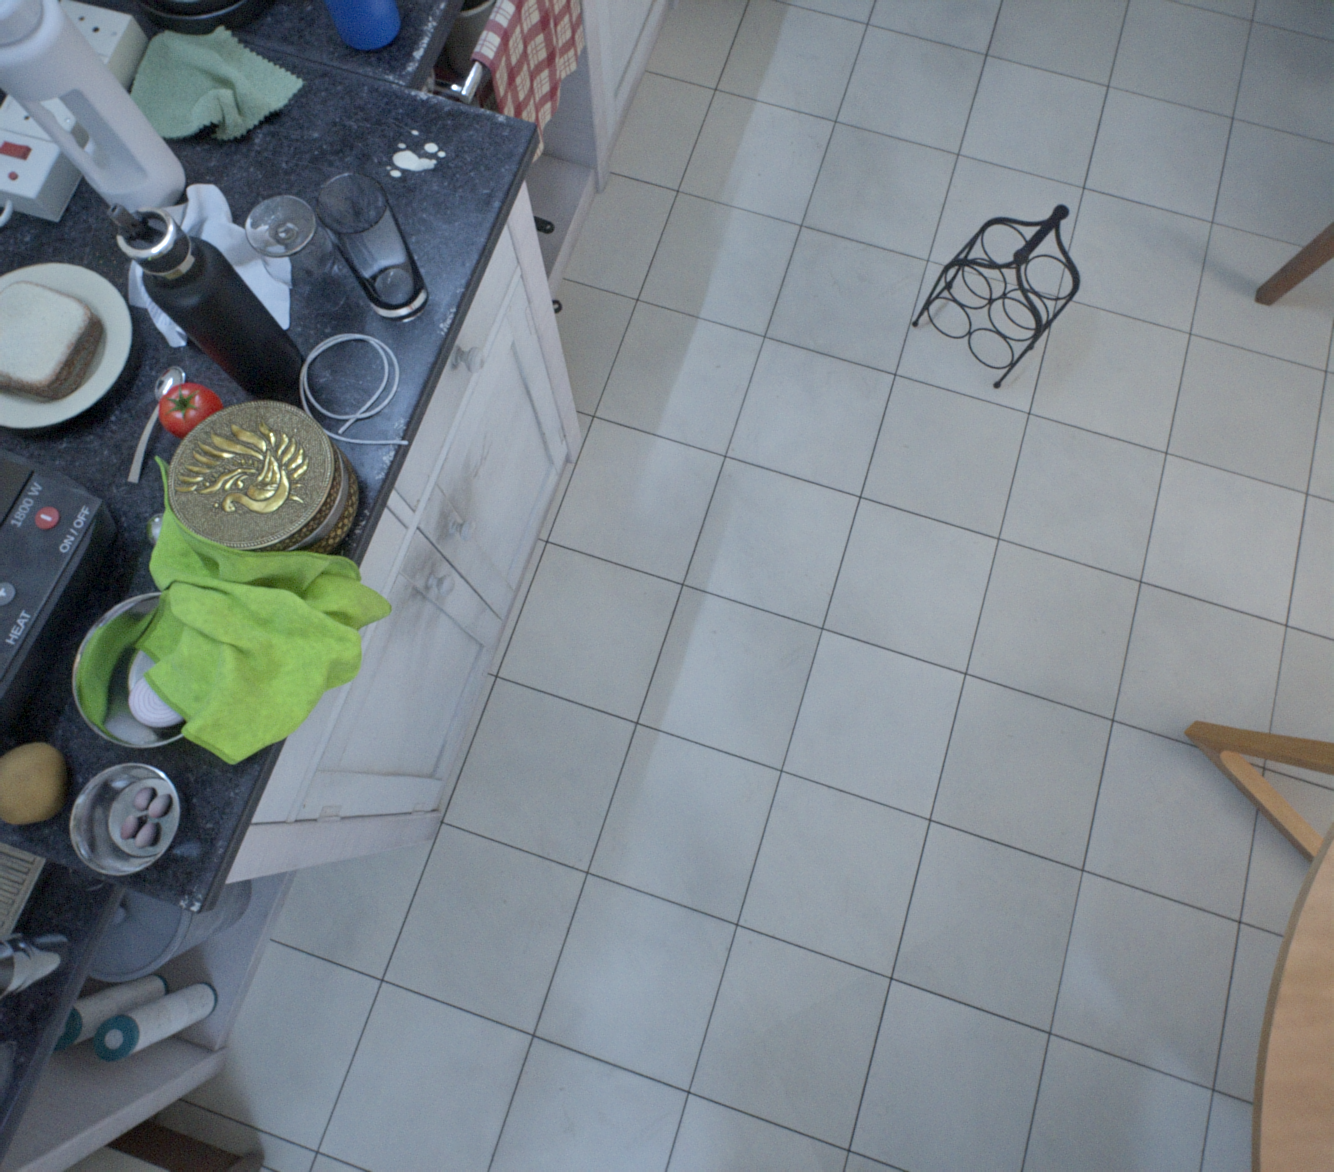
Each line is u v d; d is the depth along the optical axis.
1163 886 1.556
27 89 0.740
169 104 0.944
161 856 0.756
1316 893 0.844
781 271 1.867
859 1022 1.505
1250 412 1.779
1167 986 1.515
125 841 0.757
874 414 1.785
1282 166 1.922
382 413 0.857
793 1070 1.487
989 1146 1.457
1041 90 1.976
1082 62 1.994
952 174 1.925
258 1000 1.522
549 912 1.554
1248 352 1.812
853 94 1.978
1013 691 1.643
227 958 1.497
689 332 1.834
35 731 0.783
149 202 0.887
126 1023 1.252
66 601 0.764
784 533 1.724
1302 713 1.629
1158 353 1.813
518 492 1.455
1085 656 1.658
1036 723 1.628
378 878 1.570
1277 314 1.833
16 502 0.775
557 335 1.353
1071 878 1.560
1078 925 1.541
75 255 0.903
